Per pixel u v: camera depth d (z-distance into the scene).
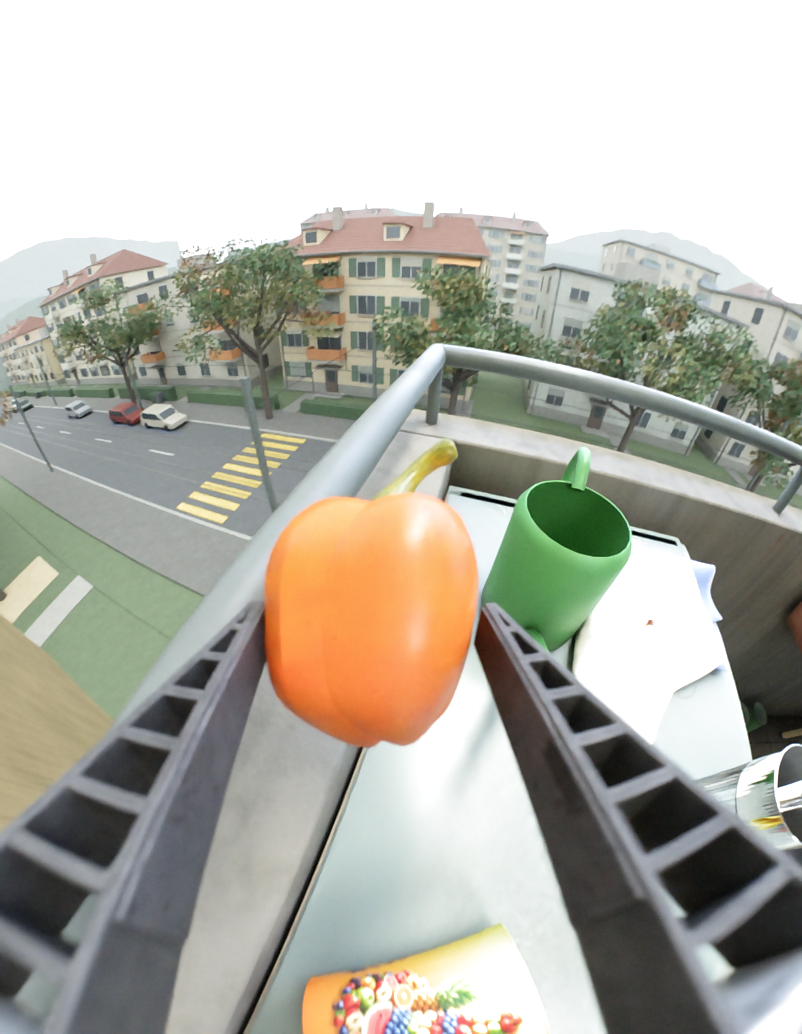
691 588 0.297
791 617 0.411
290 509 0.162
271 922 0.097
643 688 0.241
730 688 0.231
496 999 0.056
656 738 0.212
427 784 0.208
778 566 0.400
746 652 0.556
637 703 0.234
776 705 0.647
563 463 0.468
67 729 1.464
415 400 0.315
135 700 0.084
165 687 0.055
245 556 0.138
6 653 1.692
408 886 0.147
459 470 0.538
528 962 0.094
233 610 0.117
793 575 0.392
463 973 0.074
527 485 0.512
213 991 0.055
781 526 0.360
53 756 0.963
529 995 0.054
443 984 0.070
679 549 0.402
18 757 0.693
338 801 0.202
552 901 0.127
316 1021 0.051
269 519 0.159
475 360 0.448
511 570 0.269
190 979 0.058
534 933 0.111
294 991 0.081
